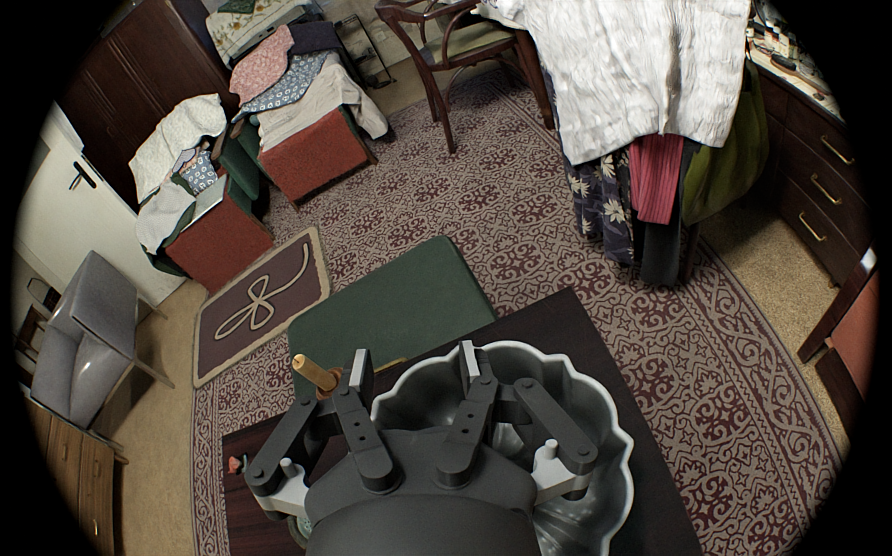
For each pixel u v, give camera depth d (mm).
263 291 1737
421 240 1532
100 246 1724
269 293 1709
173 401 1589
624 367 973
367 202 1822
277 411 1311
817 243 750
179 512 1190
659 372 923
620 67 544
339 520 89
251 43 2029
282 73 1850
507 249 1351
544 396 165
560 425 147
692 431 798
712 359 873
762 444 683
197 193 1780
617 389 394
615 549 296
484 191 1566
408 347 746
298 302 1591
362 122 1896
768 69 638
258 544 421
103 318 1331
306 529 414
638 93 551
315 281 1624
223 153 1653
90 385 1285
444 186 1677
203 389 1535
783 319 825
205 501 1179
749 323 871
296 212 2041
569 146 889
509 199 1489
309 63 1861
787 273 884
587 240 1250
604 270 1163
